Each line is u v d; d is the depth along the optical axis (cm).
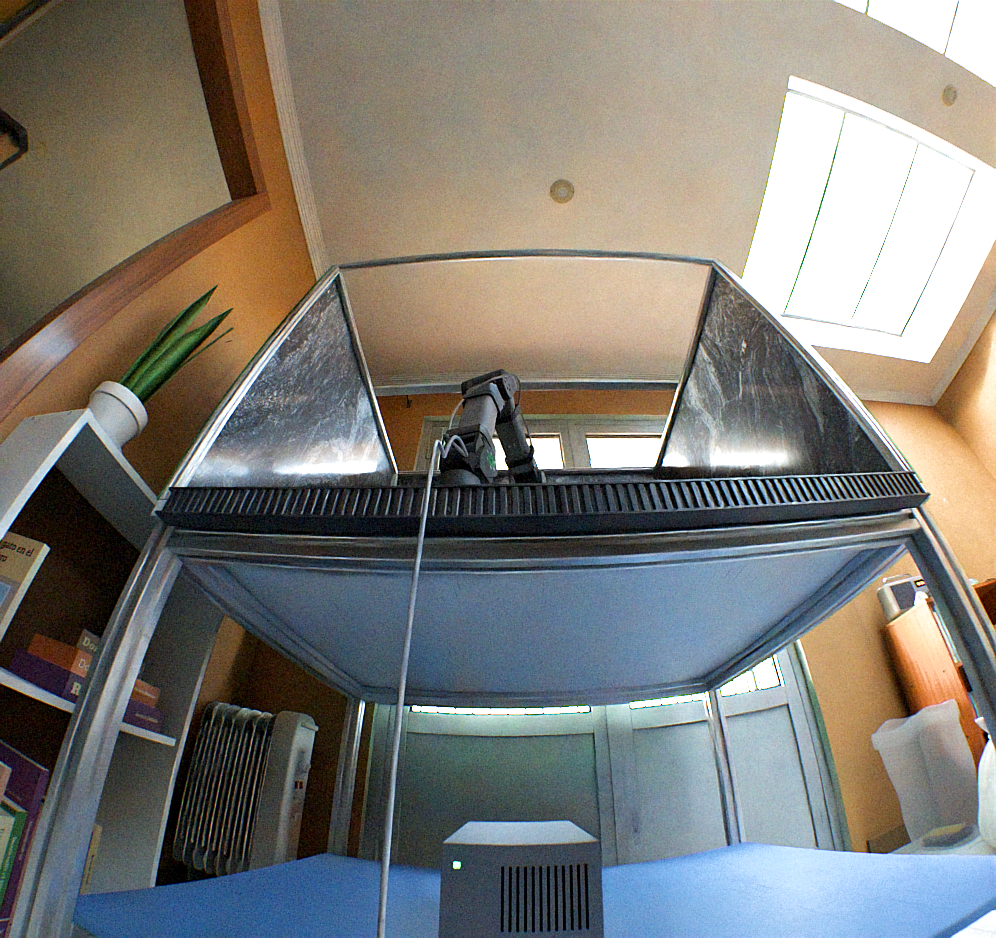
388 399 225.2
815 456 69.5
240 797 77.1
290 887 45.3
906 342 216.9
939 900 16.1
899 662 102.4
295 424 90.4
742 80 110.4
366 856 86.6
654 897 46.6
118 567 71.7
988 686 25.1
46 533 53.0
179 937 20.1
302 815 91.1
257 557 43.4
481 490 43.0
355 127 133.8
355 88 121.6
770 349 83.1
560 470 170.3
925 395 218.9
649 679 100.9
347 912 39.8
